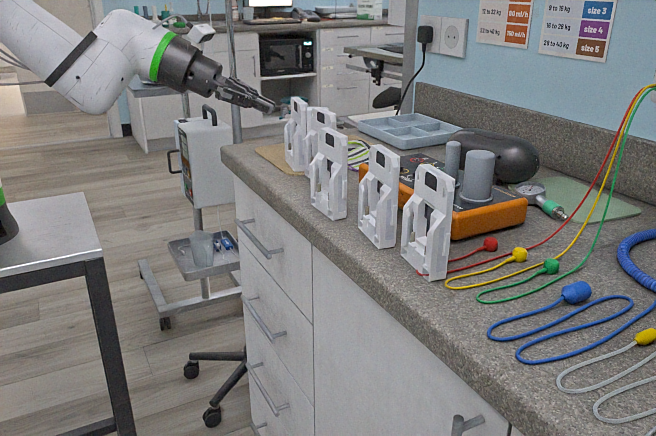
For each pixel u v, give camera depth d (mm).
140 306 2289
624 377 514
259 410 1460
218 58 4278
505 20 1127
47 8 5188
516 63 1126
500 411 521
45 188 3584
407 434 748
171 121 4283
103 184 3651
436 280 678
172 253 1585
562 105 1045
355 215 868
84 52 961
